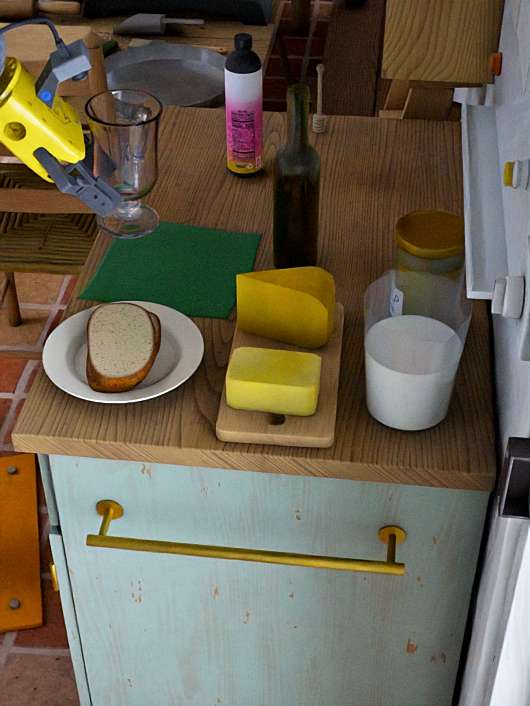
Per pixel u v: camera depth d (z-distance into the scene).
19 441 1.229
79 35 2.252
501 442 1.226
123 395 1.247
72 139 1.101
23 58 2.168
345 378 1.296
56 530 1.353
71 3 2.329
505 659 1.067
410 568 1.302
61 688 1.969
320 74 1.707
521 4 1.213
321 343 1.297
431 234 1.258
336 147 1.725
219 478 1.245
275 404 1.216
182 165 1.682
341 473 1.199
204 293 1.426
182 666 1.482
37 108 1.073
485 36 1.471
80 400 1.267
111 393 1.251
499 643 1.073
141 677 1.510
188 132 1.764
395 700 1.472
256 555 1.238
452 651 1.391
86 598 1.414
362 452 1.201
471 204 1.257
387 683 1.450
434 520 1.245
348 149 1.720
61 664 2.007
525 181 1.037
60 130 1.089
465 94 2.268
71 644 1.488
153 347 1.278
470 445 1.209
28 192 2.073
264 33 2.307
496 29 1.463
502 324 1.299
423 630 1.372
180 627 1.428
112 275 1.456
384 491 1.226
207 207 1.589
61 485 1.284
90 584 1.394
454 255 1.243
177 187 1.632
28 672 1.995
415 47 1.492
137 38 2.263
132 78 2.142
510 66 1.282
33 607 2.091
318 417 1.221
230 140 1.622
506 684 1.092
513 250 1.118
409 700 1.468
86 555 1.359
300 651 1.429
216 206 1.591
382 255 1.494
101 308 1.335
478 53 1.487
